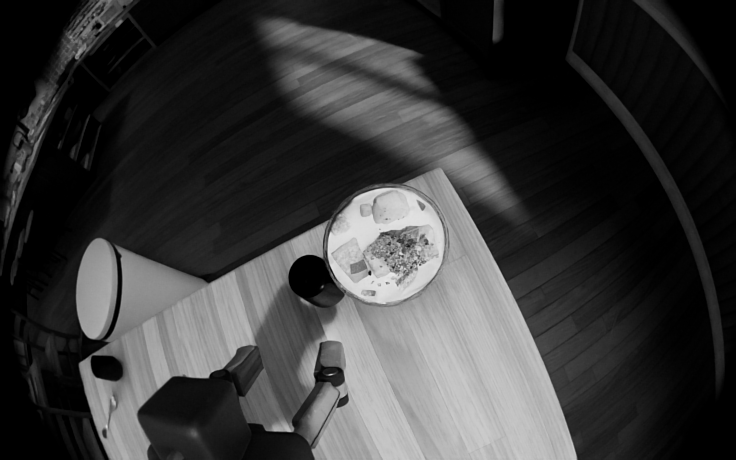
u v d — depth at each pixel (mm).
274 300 376
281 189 1454
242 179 1523
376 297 237
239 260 1388
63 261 1854
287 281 380
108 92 2586
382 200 249
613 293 1029
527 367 299
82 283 702
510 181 1258
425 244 236
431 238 238
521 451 268
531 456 263
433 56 1547
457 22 1344
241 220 1449
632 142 1185
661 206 1061
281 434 78
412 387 318
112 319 673
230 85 1815
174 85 2047
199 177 1603
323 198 1395
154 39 2444
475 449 282
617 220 1107
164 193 1642
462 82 1456
